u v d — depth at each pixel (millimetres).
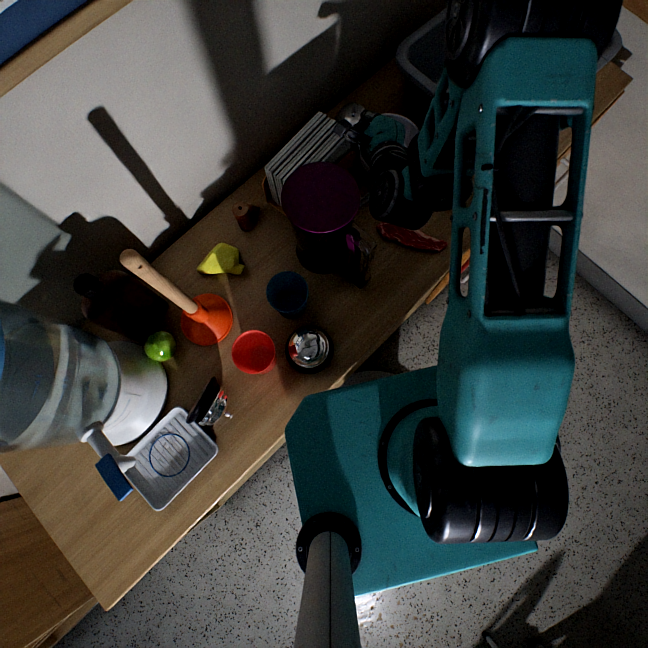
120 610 1298
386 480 536
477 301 288
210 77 578
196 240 784
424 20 889
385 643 1265
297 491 537
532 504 321
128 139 551
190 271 769
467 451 316
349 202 586
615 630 1256
